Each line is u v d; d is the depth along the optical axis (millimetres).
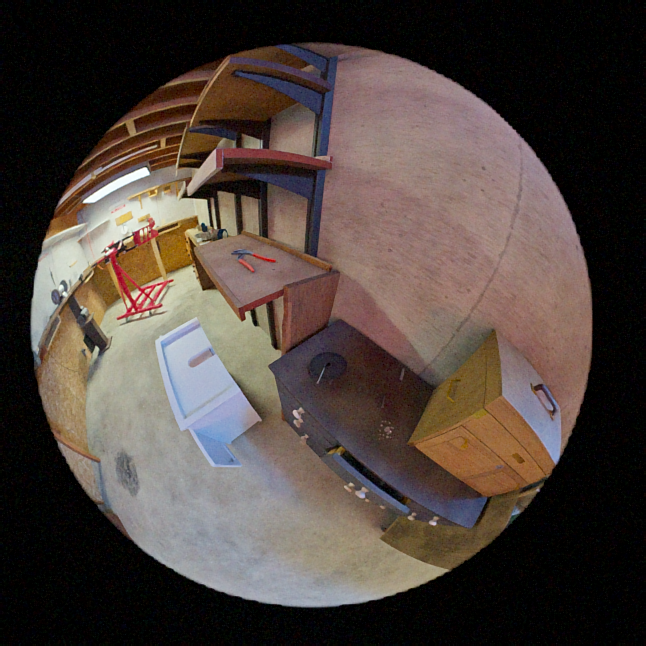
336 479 775
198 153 748
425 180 249
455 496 180
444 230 287
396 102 118
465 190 188
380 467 305
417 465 294
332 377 476
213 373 690
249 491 658
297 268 584
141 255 1999
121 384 911
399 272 443
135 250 1837
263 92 145
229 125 313
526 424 76
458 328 361
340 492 705
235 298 425
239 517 496
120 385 898
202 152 766
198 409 550
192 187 404
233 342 1548
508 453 97
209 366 714
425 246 347
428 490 228
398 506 224
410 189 292
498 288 230
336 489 722
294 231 698
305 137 377
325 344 606
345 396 461
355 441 363
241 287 469
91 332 856
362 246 496
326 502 651
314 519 554
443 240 302
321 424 397
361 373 524
